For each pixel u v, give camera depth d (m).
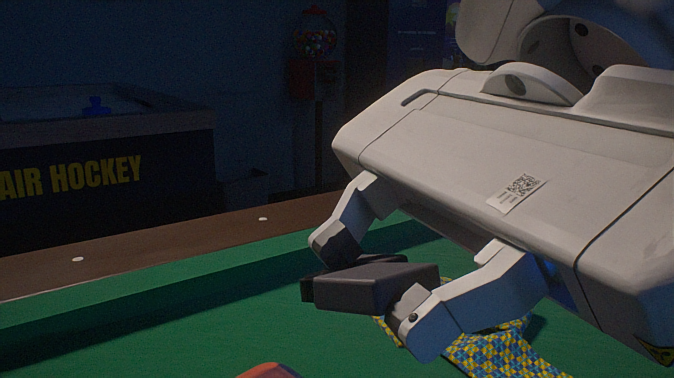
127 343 0.509
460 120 0.229
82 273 0.568
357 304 0.180
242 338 0.519
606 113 0.174
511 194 0.169
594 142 0.171
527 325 0.532
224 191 2.688
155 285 0.550
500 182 0.177
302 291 0.208
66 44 2.357
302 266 0.677
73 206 1.471
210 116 1.643
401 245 0.755
